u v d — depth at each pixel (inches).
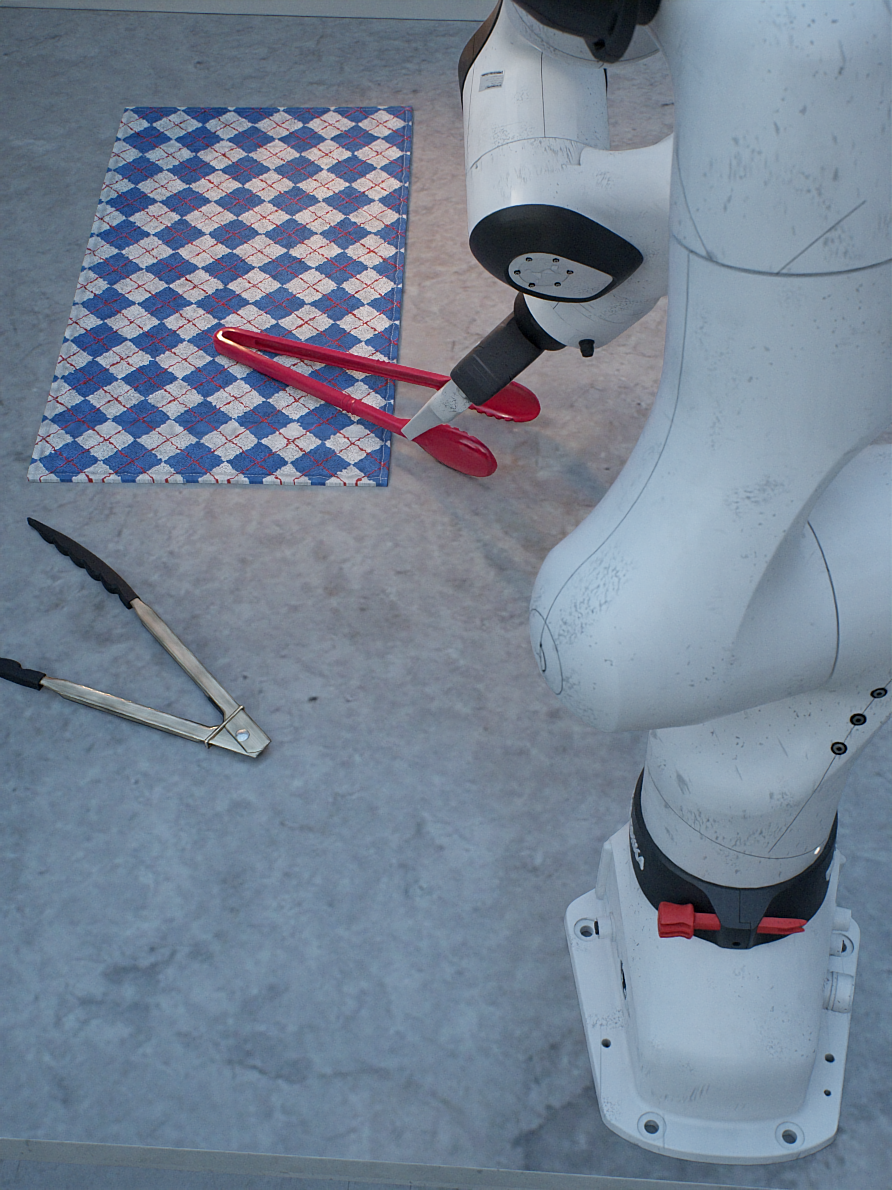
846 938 41.04
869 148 24.45
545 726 45.97
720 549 28.37
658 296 43.65
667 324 28.35
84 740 45.87
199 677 46.91
